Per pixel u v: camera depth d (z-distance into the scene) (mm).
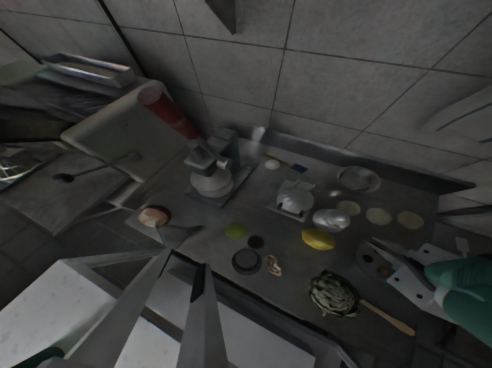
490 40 261
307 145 633
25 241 1348
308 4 308
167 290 924
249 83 515
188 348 74
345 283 376
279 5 326
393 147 510
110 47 624
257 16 356
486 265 154
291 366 751
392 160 557
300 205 505
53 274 500
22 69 853
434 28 273
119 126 488
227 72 512
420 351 922
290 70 429
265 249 522
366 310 435
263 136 696
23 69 853
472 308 156
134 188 706
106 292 470
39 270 1231
